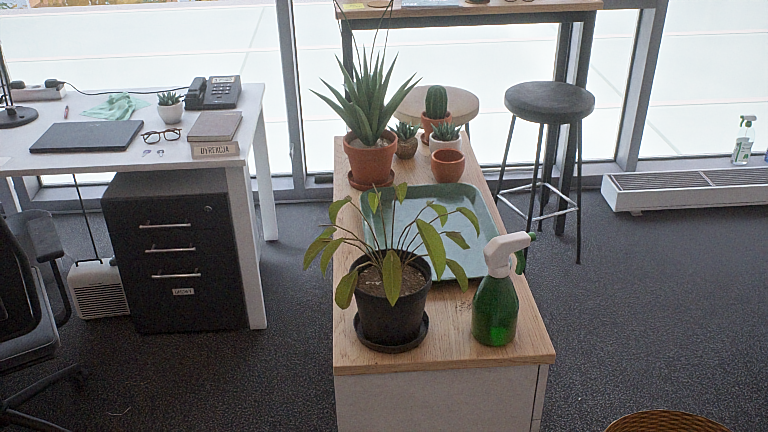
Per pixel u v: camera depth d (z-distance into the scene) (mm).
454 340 1233
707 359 2346
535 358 1198
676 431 1916
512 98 2523
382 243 1506
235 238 2336
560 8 2483
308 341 2478
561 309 2599
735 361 2334
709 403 2174
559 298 2657
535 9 2480
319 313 2614
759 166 3285
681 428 1907
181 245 2307
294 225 3173
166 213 2238
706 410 2149
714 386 2236
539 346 1214
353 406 1242
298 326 2551
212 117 2365
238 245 2325
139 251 2310
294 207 3317
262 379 2317
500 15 2513
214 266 2359
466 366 1199
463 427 1288
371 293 1175
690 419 1888
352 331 1261
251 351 2439
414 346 1214
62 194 3334
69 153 2192
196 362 2396
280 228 3154
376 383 1215
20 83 2592
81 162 2132
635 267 2822
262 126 2756
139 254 2317
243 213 2260
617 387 2245
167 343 2486
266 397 2245
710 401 2181
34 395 2143
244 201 2236
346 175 1799
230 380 2317
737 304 2598
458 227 1556
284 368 2361
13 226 2798
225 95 2516
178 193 2231
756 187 3124
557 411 2163
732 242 2963
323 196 3354
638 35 3143
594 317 2554
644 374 2292
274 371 2349
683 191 3114
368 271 1232
